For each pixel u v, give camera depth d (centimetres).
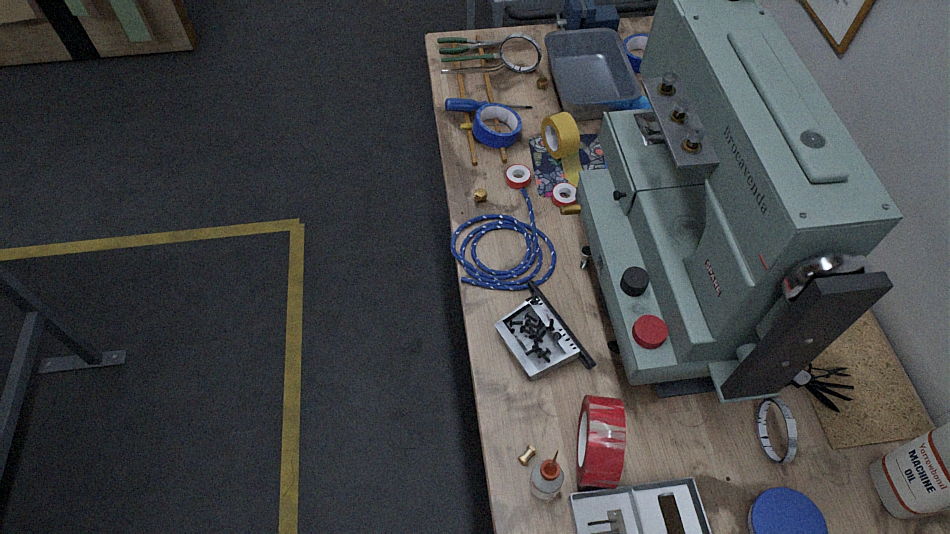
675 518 84.6
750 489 89.2
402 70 269.8
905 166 95.3
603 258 94.0
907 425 94.1
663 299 86.3
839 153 64.2
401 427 182.1
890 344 102.5
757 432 93.8
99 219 224.2
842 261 60.2
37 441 179.3
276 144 245.0
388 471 175.1
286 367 192.4
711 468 90.8
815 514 84.4
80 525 166.7
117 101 258.5
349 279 210.4
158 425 182.1
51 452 177.5
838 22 105.0
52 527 166.4
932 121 89.5
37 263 213.5
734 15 77.2
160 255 215.5
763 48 71.7
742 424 94.5
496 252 112.0
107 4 252.7
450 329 200.0
